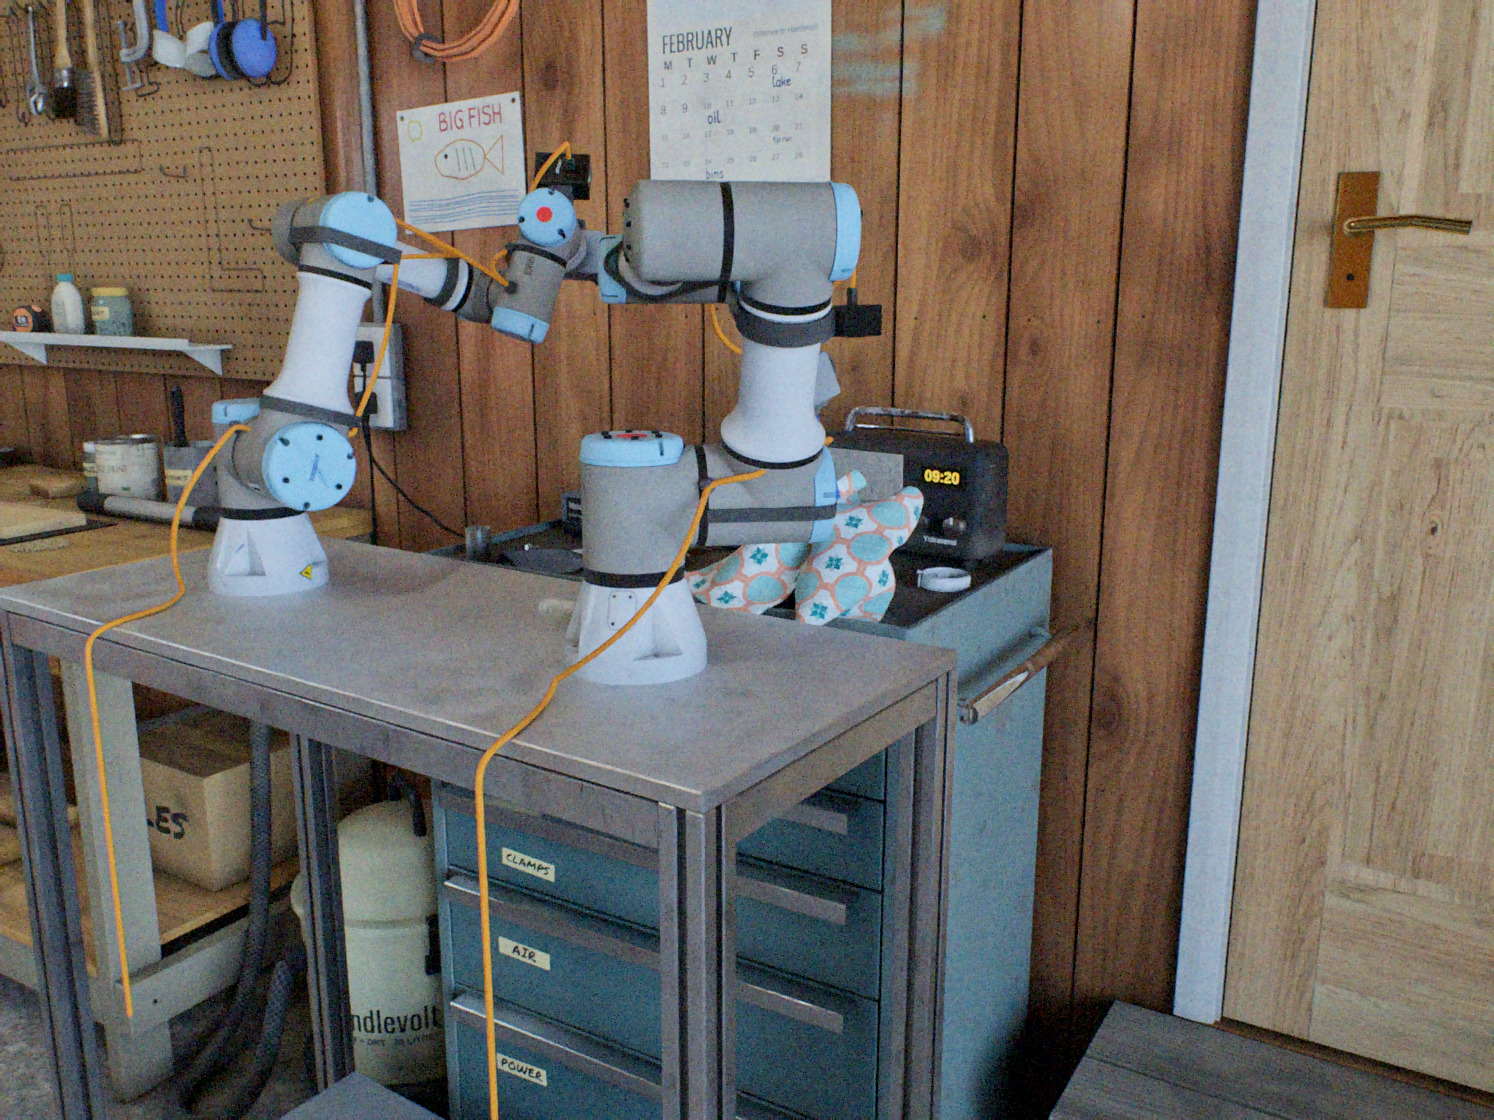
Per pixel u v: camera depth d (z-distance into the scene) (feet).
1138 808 5.483
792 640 3.957
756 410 3.418
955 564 5.206
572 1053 5.158
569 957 5.221
